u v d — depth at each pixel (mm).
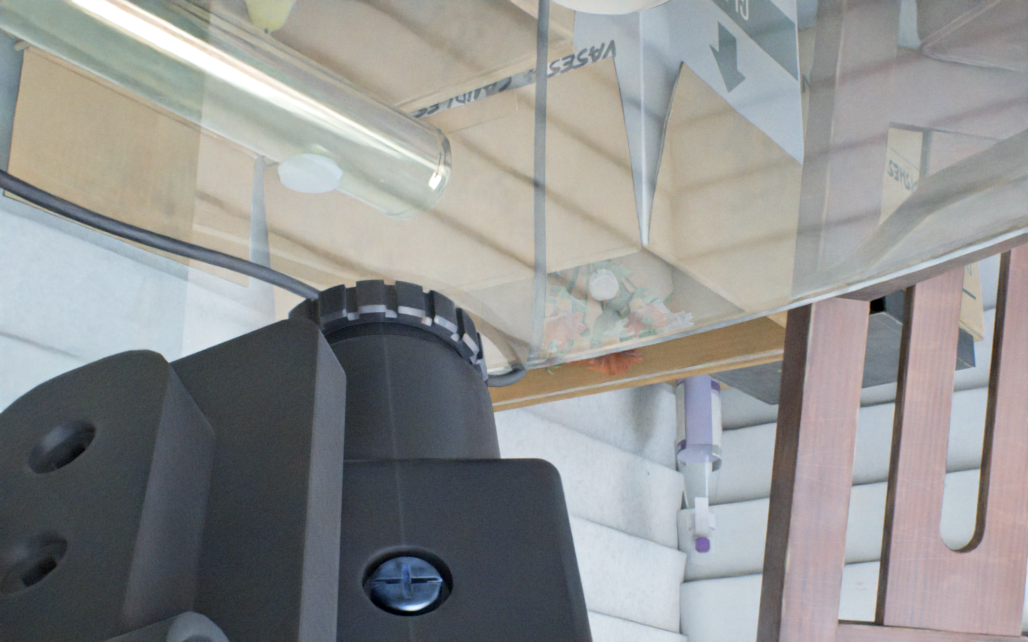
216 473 116
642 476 2073
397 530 127
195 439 116
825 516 1049
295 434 116
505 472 133
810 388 1046
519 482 132
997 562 1100
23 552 106
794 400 1056
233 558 107
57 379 121
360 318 148
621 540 1997
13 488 111
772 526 1067
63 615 97
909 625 1082
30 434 116
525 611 122
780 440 1070
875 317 1717
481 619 121
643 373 1666
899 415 1084
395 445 134
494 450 143
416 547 126
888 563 1079
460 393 143
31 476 112
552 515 129
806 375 1046
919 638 1081
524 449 1874
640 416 2104
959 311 1092
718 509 2100
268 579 104
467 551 126
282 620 100
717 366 1623
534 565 125
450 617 121
